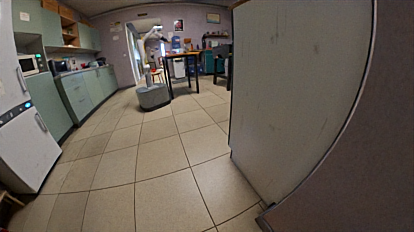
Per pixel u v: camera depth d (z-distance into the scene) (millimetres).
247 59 393
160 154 825
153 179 632
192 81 3022
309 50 182
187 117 1309
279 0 184
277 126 344
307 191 177
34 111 376
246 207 468
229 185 593
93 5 1276
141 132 1083
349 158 97
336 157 120
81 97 1270
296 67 231
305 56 197
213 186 595
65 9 618
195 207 488
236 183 599
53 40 610
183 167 721
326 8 101
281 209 258
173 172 686
